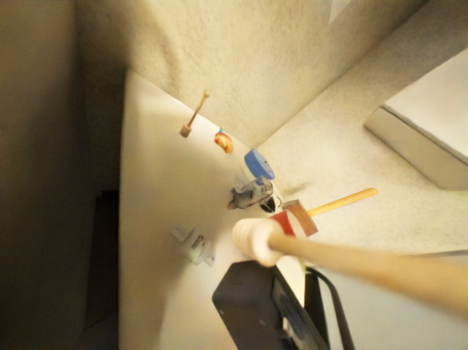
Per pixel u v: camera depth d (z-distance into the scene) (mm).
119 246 84
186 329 84
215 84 324
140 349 65
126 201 101
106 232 495
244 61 301
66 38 138
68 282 201
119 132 329
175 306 87
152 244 98
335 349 560
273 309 77
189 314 90
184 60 253
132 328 67
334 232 484
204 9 202
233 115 450
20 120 82
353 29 333
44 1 95
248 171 420
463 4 303
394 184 381
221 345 94
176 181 156
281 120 602
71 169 194
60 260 165
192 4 192
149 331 71
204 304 102
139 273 83
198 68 276
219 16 216
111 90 246
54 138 132
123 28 186
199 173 203
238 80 339
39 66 97
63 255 176
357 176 444
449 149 250
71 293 219
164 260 98
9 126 74
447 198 314
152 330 72
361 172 436
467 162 236
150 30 199
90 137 308
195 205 158
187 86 301
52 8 106
